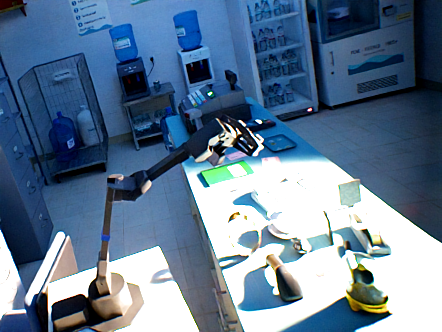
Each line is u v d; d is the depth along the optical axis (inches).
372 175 121.64
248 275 49.96
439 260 45.77
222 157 46.05
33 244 126.77
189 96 104.88
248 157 78.06
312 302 43.98
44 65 195.71
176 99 198.28
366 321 40.80
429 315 40.60
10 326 78.53
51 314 49.80
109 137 205.91
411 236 49.32
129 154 187.86
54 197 167.77
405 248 47.87
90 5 186.04
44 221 137.15
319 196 57.90
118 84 197.11
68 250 70.61
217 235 58.74
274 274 48.97
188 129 96.53
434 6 154.09
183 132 99.21
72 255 72.19
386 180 117.80
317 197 57.90
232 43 188.86
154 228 126.92
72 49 192.73
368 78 165.27
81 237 133.89
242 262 52.30
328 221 50.51
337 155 137.16
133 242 123.19
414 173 117.84
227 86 99.00
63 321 48.89
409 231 50.08
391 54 162.06
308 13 167.08
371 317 41.08
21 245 127.06
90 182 171.38
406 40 160.28
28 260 128.69
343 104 173.73
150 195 146.79
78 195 163.18
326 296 44.24
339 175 64.28
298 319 42.54
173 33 188.50
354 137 145.24
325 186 62.52
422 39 162.34
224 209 64.25
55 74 193.74
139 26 188.14
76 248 128.82
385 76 164.78
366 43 161.07
